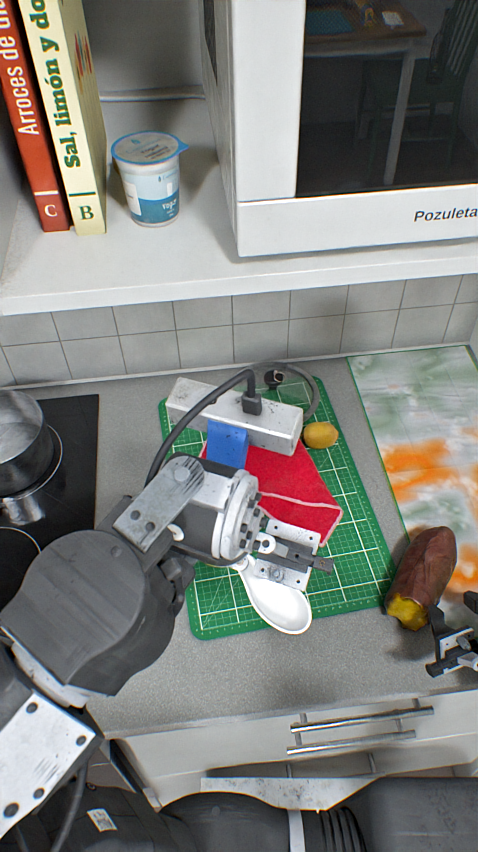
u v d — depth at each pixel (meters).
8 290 0.498
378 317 1.102
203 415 0.406
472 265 0.523
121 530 0.330
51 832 0.348
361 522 0.922
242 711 0.755
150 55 0.731
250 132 0.421
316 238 0.491
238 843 0.402
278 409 0.403
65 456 1.012
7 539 0.913
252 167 0.440
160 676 0.785
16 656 0.324
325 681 0.777
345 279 0.519
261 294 1.032
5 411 1.036
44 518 0.935
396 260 0.514
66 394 1.113
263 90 0.401
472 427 1.042
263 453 0.979
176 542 0.363
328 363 1.151
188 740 0.960
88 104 0.529
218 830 0.406
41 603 0.314
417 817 0.389
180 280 0.502
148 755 1.000
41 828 0.346
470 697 0.967
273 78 0.396
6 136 0.573
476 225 0.499
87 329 1.044
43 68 0.444
